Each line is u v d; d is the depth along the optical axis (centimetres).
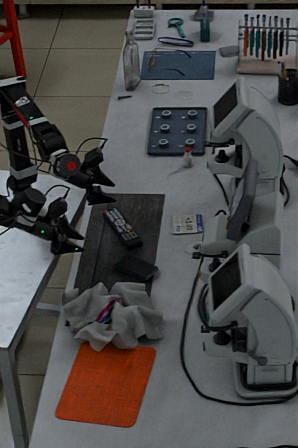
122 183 358.1
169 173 361.0
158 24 438.8
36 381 398.7
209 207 346.0
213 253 293.6
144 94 399.1
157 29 435.7
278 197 292.7
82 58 575.1
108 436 276.2
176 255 328.9
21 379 399.8
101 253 331.1
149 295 315.7
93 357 297.5
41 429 279.1
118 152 371.7
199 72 408.4
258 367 279.6
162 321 307.3
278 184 341.0
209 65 411.9
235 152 345.6
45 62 574.2
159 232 337.5
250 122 327.1
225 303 265.7
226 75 406.4
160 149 371.1
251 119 326.5
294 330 271.3
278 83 386.9
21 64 555.8
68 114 534.4
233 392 285.5
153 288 318.1
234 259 272.3
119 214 341.6
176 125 381.8
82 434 277.2
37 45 588.0
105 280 321.6
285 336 272.4
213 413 280.3
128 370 293.1
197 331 303.5
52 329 419.1
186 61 415.0
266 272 271.2
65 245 312.6
